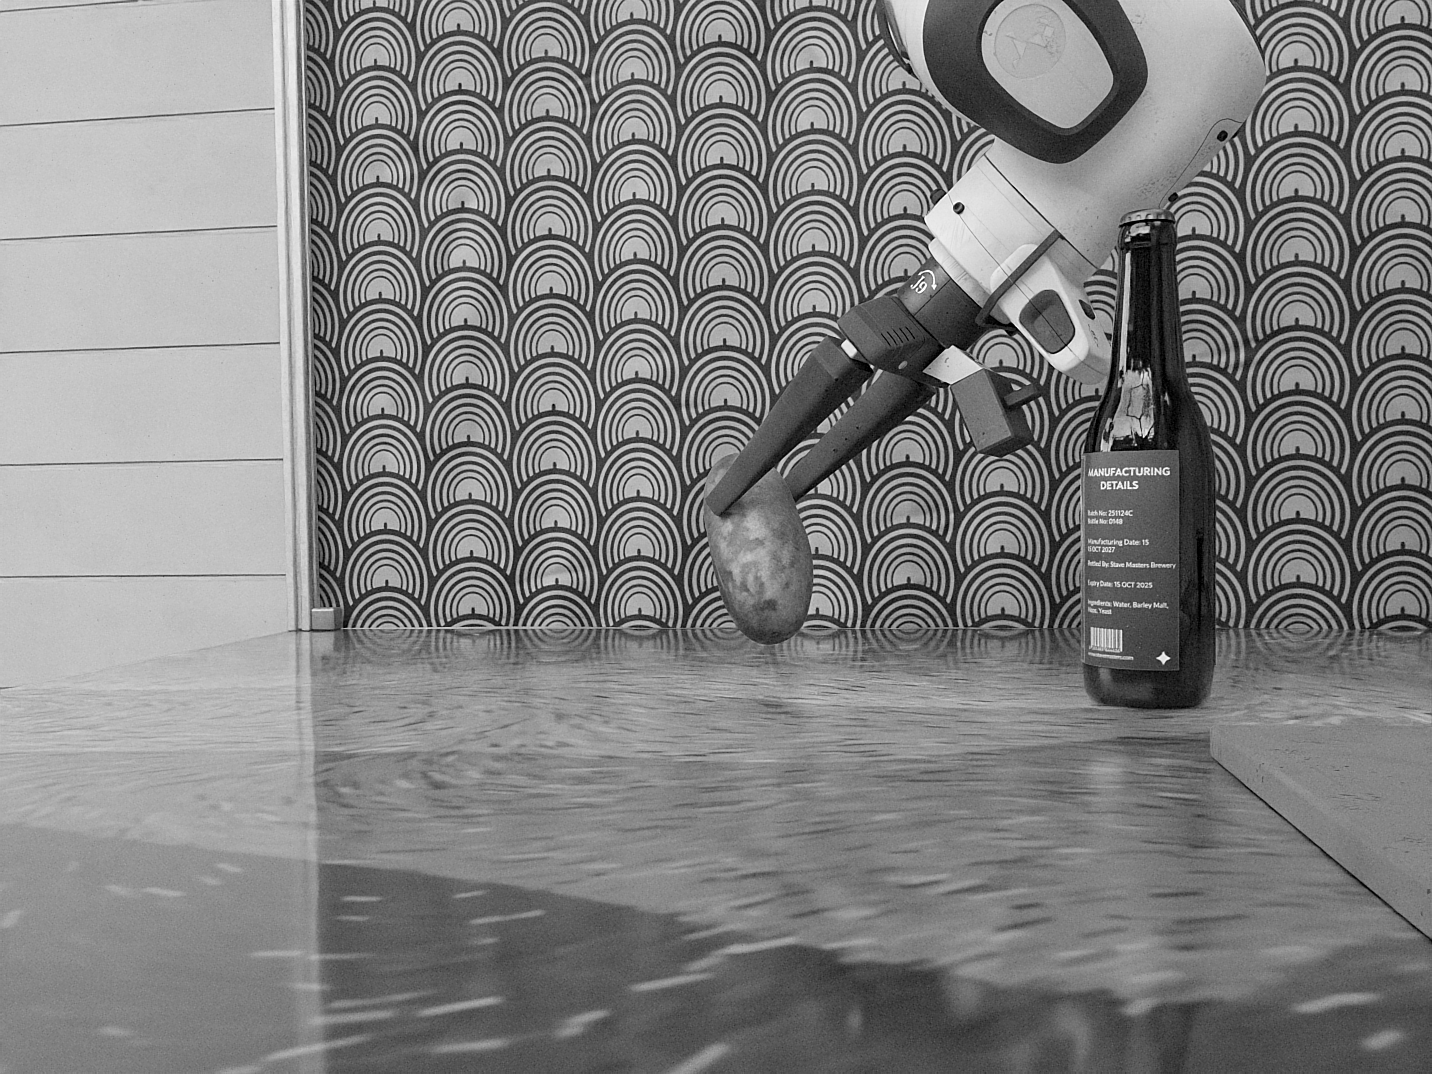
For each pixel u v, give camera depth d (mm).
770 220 1003
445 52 1032
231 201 1256
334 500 1056
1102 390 966
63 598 1296
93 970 271
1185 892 314
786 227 1002
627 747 514
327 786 449
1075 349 655
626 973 265
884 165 977
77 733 566
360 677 742
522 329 1037
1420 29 917
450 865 347
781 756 491
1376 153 923
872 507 987
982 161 683
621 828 384
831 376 685
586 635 967
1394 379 925
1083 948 276
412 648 894
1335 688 645
